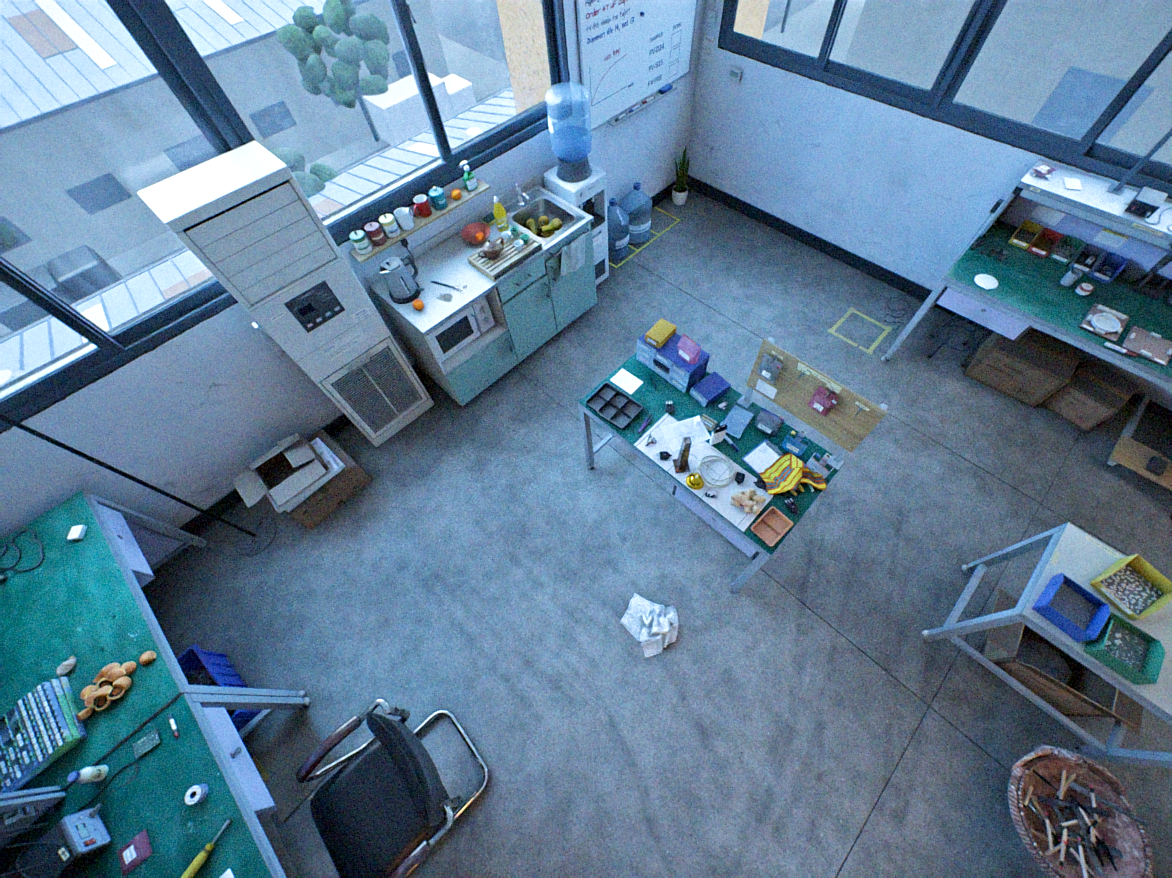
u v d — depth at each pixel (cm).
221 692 198.0
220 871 153.3
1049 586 192.8
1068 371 299.3
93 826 157.5
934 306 370.7
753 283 392.5
